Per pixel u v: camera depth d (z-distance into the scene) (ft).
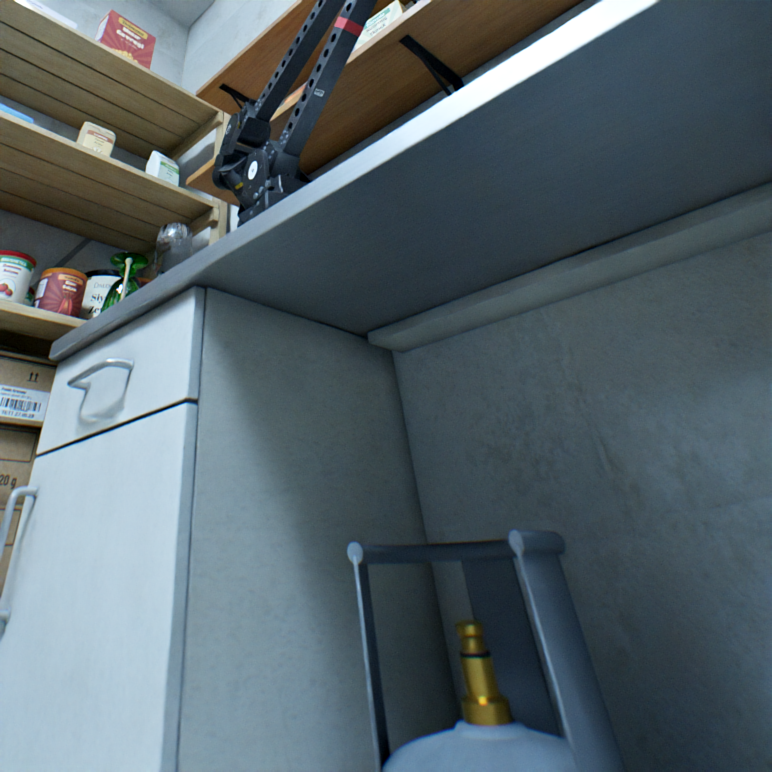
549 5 3.049
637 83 1.423
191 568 1.639
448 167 1.686
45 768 1.629
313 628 1.795
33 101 5.400
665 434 1.931
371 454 2.407
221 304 2.289
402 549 1.858
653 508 1.865
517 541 1.439
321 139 3.903
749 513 1.696
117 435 2.175
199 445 1.874
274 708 1.584
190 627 1.550
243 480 1.914
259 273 2.216
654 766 1.606
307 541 1.955
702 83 1.431
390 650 1.943
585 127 1.557
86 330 2.737
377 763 1.356
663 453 1.911
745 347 1.877
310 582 1.876
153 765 1.355
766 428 1.750
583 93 1.446
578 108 1.492
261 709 1.559
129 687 1.529
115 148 6.005
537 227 1.999
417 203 1.843
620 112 1.511
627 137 1.600
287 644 1.709
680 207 1.922
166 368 2.131
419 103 3.642
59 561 2.075
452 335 2.691
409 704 1.880
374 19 3.745
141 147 6.019
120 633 1.653
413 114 3.688
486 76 1.500
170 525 1.706
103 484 2.090
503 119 1.517
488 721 1.367
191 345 2.082
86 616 1.808
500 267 2.249
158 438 1.961
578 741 1.195
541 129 1.557
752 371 1.836
